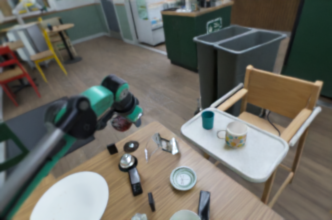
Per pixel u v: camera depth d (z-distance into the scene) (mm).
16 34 3671
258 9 3923
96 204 645
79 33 5706
